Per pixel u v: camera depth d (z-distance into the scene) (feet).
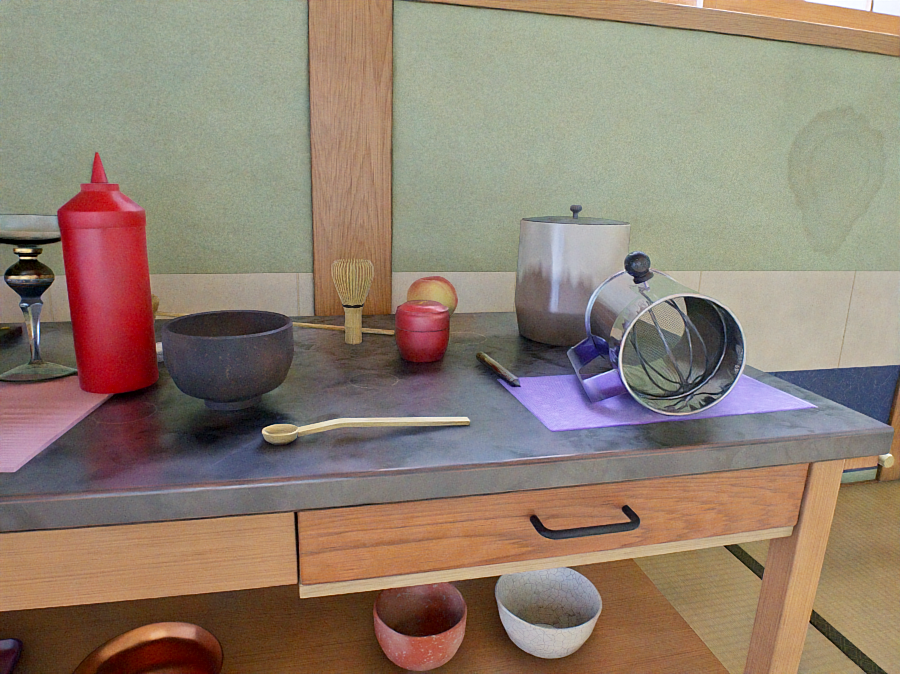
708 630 3.148
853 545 3.939
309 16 3.094
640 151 3.713
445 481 1.565
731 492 1.940
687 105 3.708
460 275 3.647
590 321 2.364
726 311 1.889
